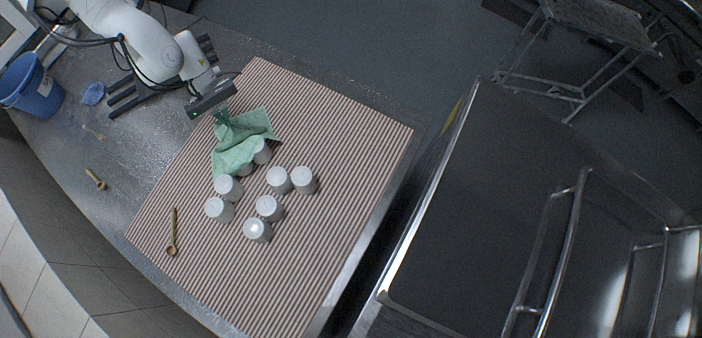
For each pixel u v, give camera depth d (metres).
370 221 0.735
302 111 0.840
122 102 0.847
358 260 0.700
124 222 0.706
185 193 0.744
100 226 0.697
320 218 0.734
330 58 1.966
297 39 2.026
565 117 1.875
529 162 0.745
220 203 0.664
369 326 0.627
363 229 0.727
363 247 0.712
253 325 0.634
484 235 0.672
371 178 0.774
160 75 0.476
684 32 1.398
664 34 0.931
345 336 0.645
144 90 0.833
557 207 0.700
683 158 1.812
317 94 0.862
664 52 1.646
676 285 0.607
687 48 1.448
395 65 1.960
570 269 0.640
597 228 0.679
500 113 0.798
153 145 0.793
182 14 0.997
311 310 0.653
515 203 0.703
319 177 0.772
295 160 0.786
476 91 0.821
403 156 0.800
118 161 0.771
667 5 1.347
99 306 0.522
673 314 0.573
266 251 0.700
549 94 1.607
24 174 0.751
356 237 0.719
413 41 2.051
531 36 2.161
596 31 0.958
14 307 0.440
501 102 0.812
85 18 0.370
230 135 0.785
